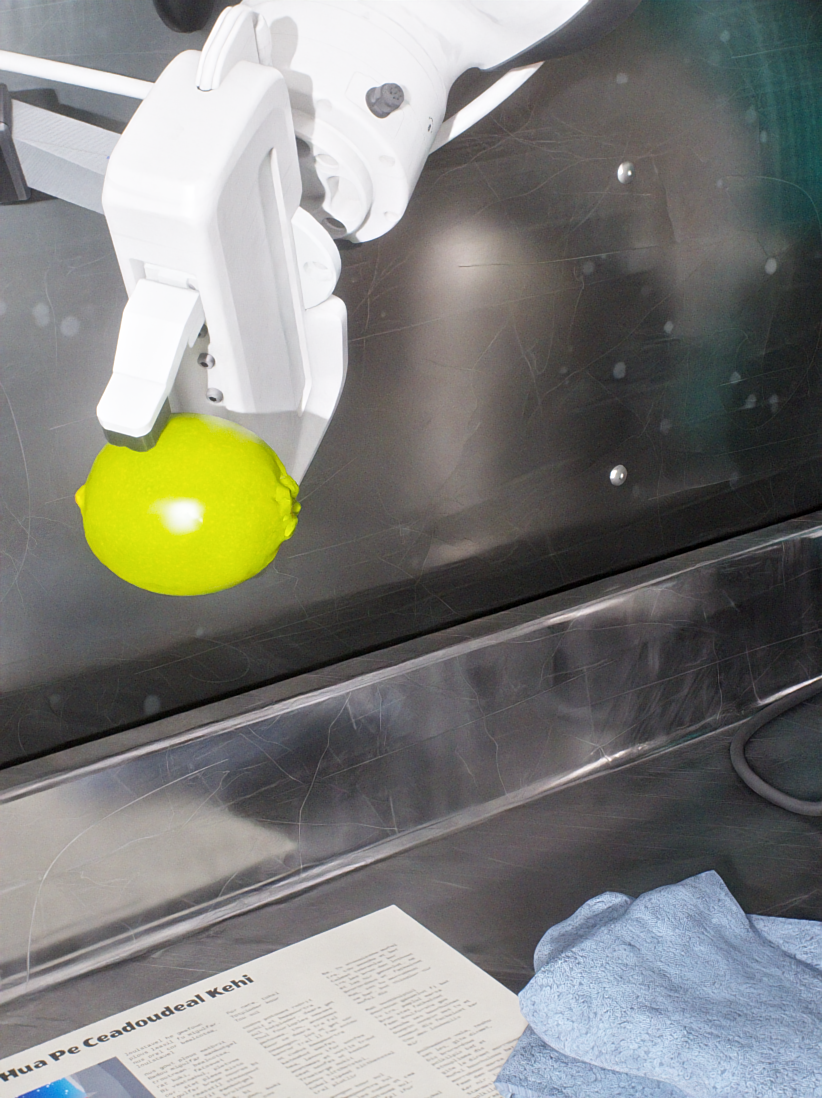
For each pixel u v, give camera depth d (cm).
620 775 102.6
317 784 92.2
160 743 86.5
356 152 71.0
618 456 105.5
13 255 81.7
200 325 64.5
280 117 64.4
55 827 84.3
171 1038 82.2
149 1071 80.1
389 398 95.3
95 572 88.3
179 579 64.3
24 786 83.0
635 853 95.3
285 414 74.0
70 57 80.6
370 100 69.9
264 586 94.1
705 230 104.5
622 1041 75.4
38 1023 83.4
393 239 92.7
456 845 96.4
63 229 82.7
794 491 114.6
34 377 83.8
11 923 84.2
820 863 94.1
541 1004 76.6
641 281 102.8
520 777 99.9
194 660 92.9
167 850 88.1
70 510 86.6
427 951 87.8
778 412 111.9
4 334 82.4
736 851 95.3
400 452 96.6
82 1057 81.1
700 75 101.1
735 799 100.0
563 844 96.3
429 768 96.0
